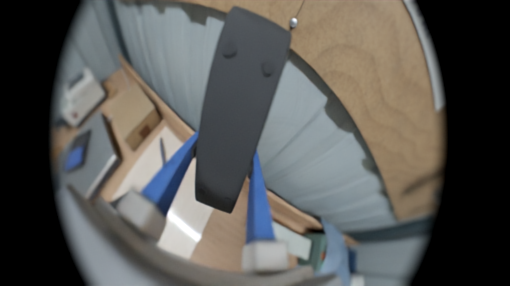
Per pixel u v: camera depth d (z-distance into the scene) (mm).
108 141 178
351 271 258
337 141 180
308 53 114
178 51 221
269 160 343
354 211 279
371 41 54
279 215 380
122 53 326
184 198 287
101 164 140
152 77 393
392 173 105
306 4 76
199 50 216
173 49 222
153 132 330
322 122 190
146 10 149
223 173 71
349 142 161
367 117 106
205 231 268
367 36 55
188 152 58
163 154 300
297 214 320
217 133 61
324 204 350
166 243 198
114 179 182
